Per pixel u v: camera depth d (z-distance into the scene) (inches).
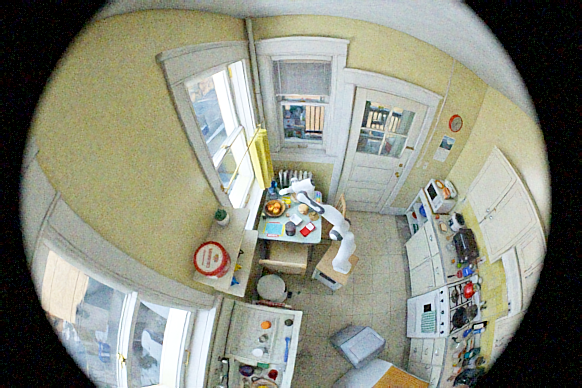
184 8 11.02
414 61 33.62
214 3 13.59
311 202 50.63
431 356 27.28
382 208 103.65
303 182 54.33
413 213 97.20
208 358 28.36
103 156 10.48
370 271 83.52
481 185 34.30
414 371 30.13
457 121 42.59
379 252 90.07
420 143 60.13
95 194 9.88
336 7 20.75
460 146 51.98
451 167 63.90
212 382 24.06
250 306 47.10
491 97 19.68
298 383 46.27
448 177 68.14
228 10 19.87
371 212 108.87
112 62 6.52
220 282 29.02
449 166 63.98
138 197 17.13
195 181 31.17
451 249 49.21
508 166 17.29
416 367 30.99
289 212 78.16
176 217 25.90
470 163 47.42
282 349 37.64
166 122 20.41
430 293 48.63
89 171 8.71
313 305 75.42
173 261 24.47
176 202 25.80
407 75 39.52
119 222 13.71
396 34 27.95
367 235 98.35
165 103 18.93
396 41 30.31
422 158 66.76
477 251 37.00
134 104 13.15
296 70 50.10
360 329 48.72
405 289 72.10
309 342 62.28
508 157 19.29
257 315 45.54
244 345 37.77
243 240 46.84
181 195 27.10
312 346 60.63
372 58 39.38
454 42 10.51
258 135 59.65
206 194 35.75
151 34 9.48
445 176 70.06
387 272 81.25
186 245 28.70
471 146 44.76
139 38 8.07
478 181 36.17
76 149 6.31
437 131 52.47
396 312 64.68
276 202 79.85
